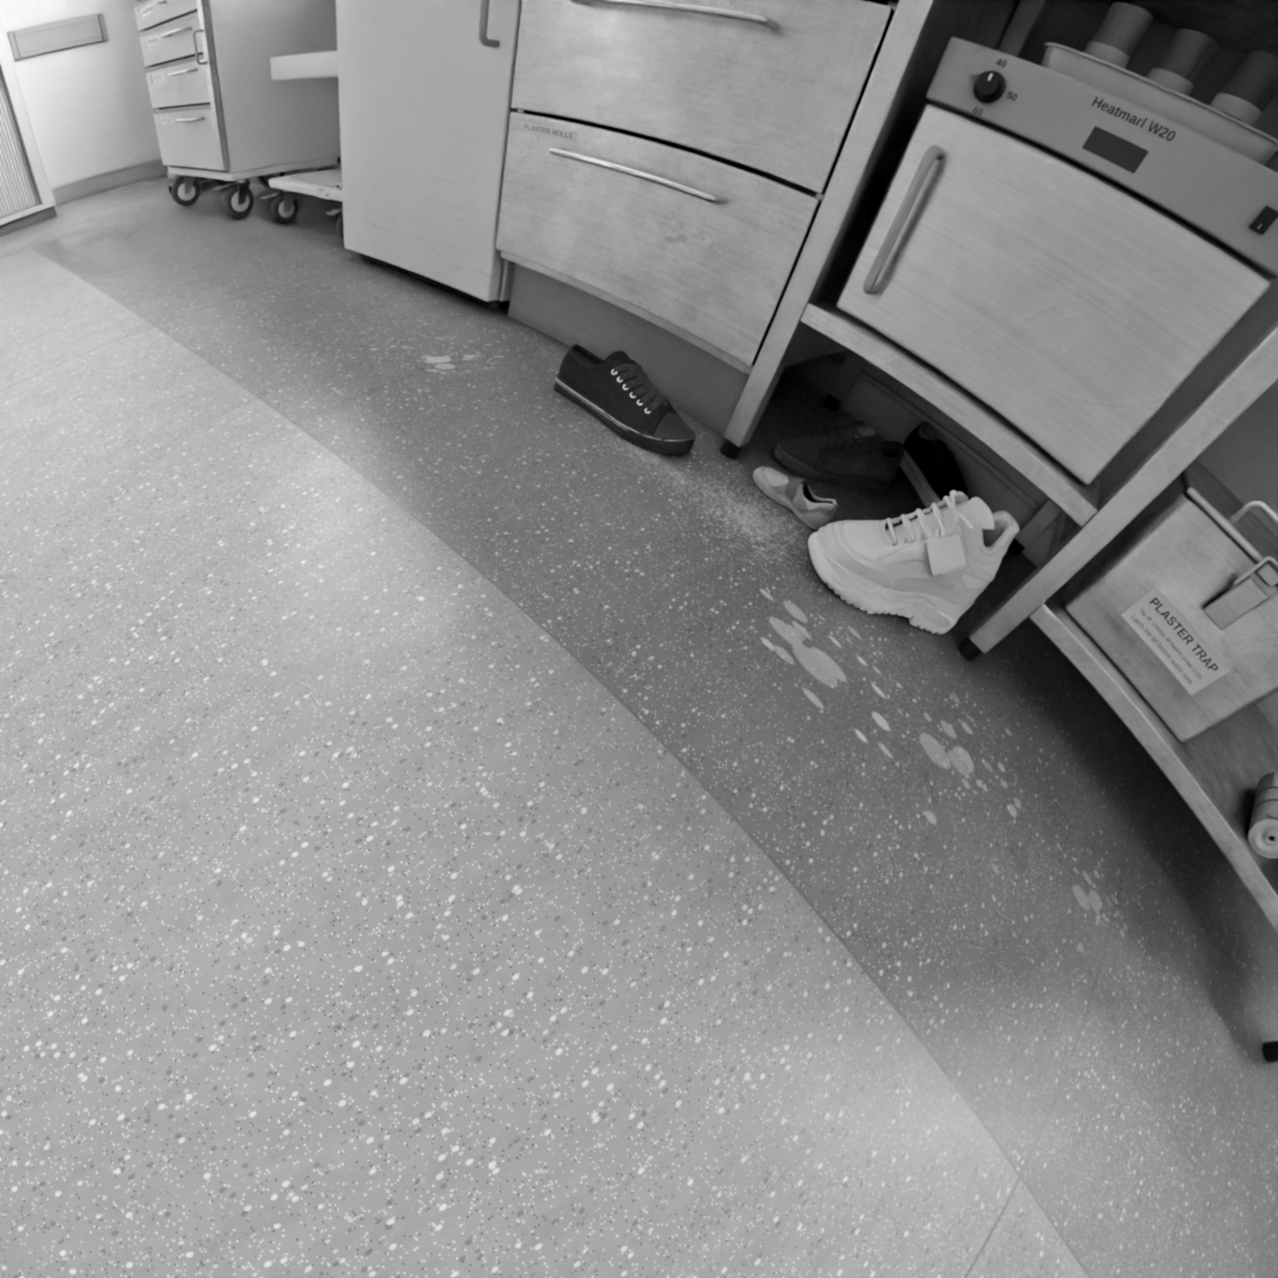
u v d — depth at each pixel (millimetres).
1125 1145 319
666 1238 352
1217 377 342
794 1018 430
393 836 511
